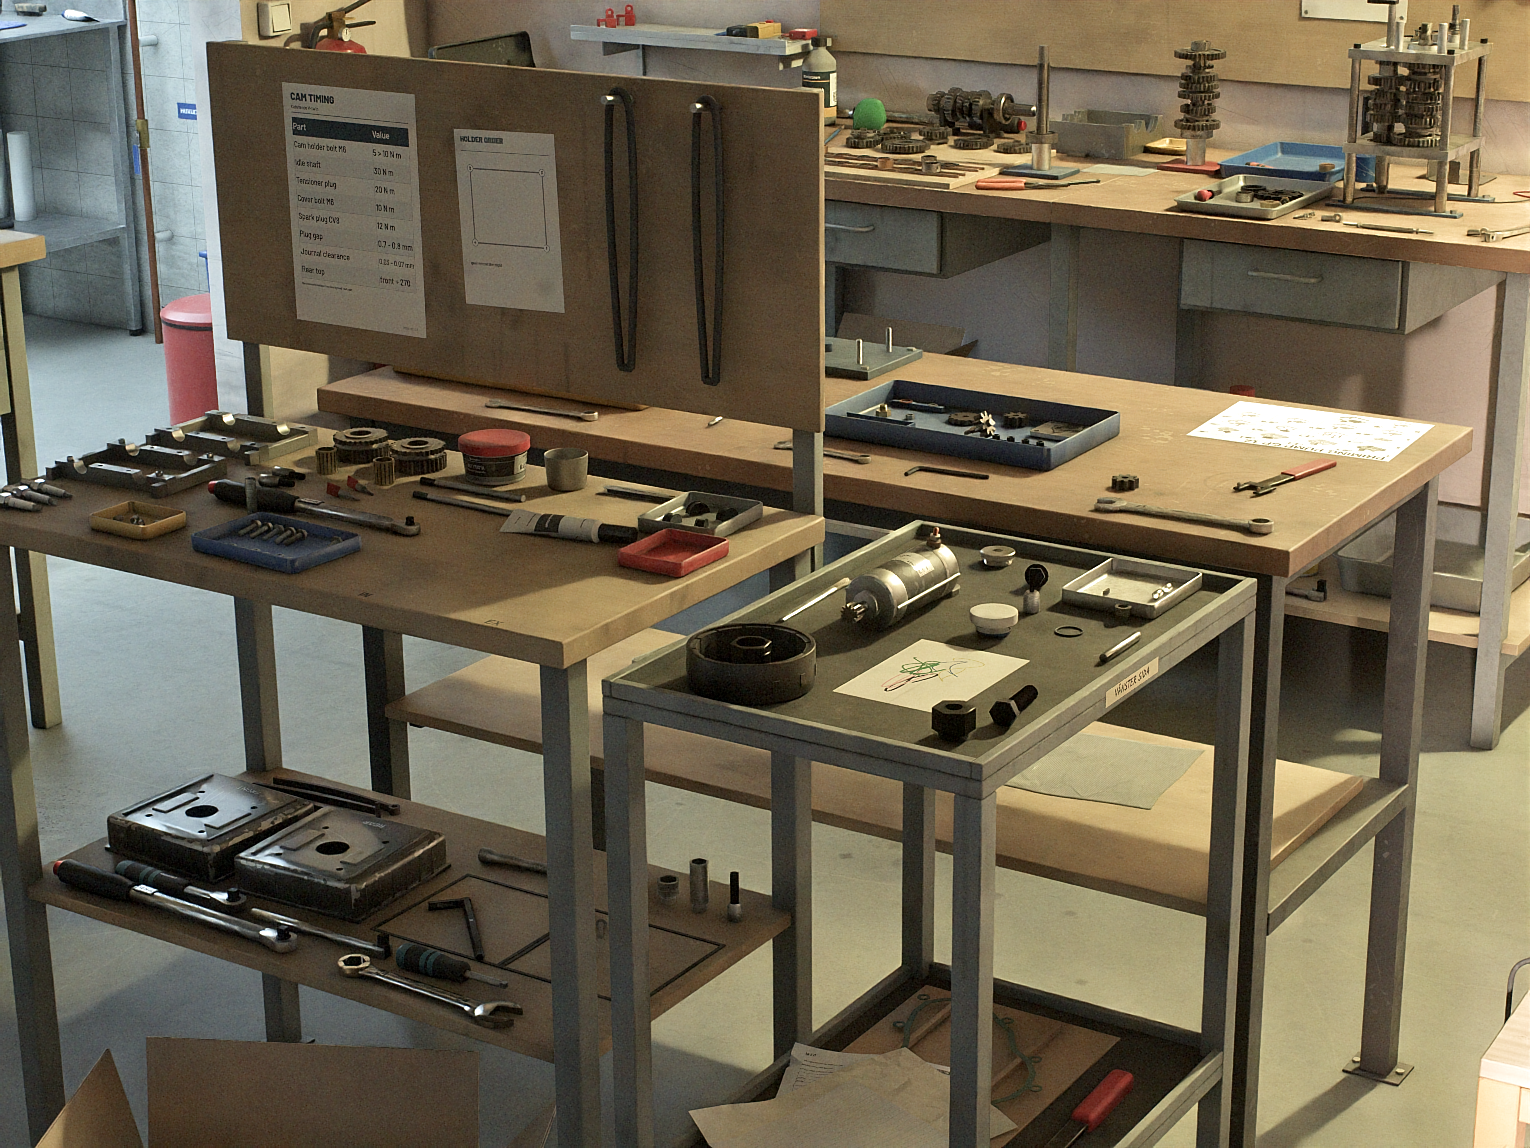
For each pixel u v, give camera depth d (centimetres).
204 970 404.8
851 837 449.0
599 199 315.5
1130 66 551.9
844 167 523.9
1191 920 418.3
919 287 594.7
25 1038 340.5
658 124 308.2
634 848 274.3
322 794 356.0
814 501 312.3
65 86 789.2
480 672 394.3
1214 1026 312.8
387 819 351.6
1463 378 533.8
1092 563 307.0
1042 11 559.1
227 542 303.3
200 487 325.0
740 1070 374.6
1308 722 496.3
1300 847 338.0
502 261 325.7
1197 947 409.4
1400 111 526.0
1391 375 541.6
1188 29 543.0
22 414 480.7
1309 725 494.9
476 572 293.4
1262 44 535.5
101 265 801.3
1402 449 336.3
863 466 331.3
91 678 523.2
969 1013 256.2
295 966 311.7
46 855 444.8
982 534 313.8
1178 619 289.3
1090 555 306.8
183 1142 319.1
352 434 337.1
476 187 324.7
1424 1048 378.9
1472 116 518.7
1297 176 507.1
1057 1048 316.3
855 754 255.2
